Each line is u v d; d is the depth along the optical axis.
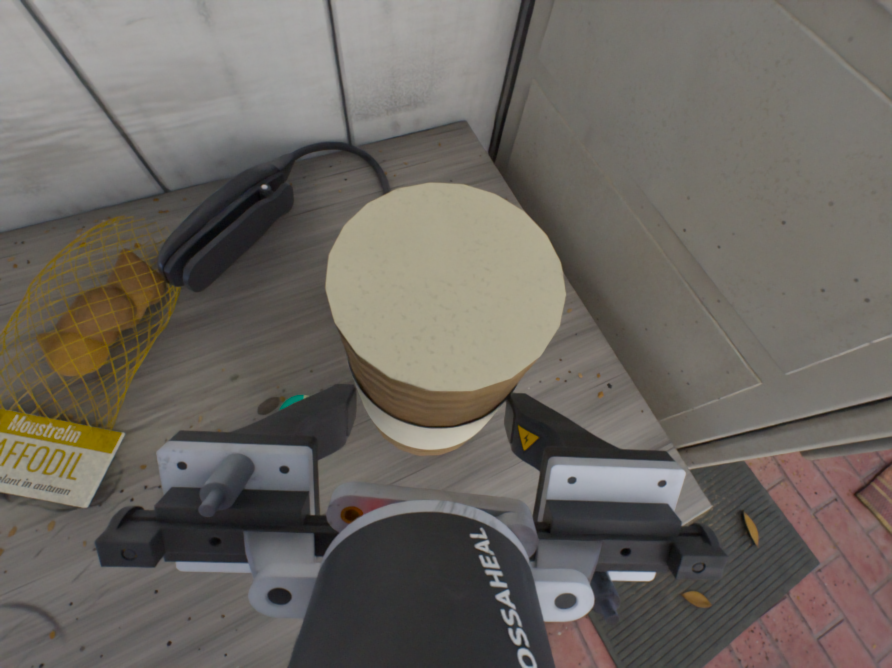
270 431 0.148
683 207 0.303
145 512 0.119
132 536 0.111
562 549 0.119
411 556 0.085
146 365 0.327
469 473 0.321
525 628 0.079
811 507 1.152
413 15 0.355
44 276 0.347
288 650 0.265
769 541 1.096
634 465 0.129
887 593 1.082
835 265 0.228
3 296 0.337
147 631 0.261
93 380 0.318
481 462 0.326
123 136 0.344
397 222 0.146
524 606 0.084
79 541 0.276
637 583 1.020
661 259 0.339
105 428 0.306
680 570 0.122
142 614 0.264
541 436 0.173
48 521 0.279
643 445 0.346
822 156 0.216
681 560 0.121
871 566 1.105
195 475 0.121
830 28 0.197
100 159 0.346
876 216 0.205
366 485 0.109
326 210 0.407
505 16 0.393
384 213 0.147
